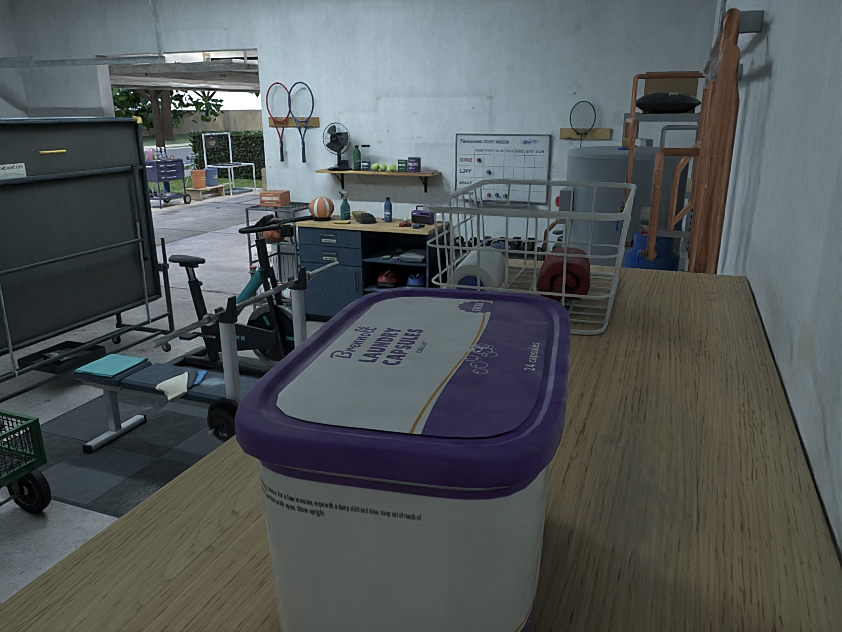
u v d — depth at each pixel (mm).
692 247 1660
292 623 232
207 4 5985
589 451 428
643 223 2002
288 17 5737
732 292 794
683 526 351
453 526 200
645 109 3821
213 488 388
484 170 5465
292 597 227
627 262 2005
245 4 5850
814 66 558
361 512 206
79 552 333
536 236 626
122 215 4759
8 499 3041
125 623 287
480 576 206
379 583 213
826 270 432
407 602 213
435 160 5612
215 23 6009
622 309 729
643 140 4010
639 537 342
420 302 339
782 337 565
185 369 3678
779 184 682
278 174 6206
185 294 6881
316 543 214
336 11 5566
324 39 5673
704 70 2415
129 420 3983
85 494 3301
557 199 5193
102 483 3397
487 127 5375
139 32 6329
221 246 9278
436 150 5584
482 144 5412
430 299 345
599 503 372
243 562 325
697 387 525
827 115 483
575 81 5036
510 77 5201
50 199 4202
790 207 599
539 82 5133
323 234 5600
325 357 265
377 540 208
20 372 4048
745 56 1355
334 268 5699
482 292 352
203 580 313
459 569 205
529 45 5084
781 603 296
